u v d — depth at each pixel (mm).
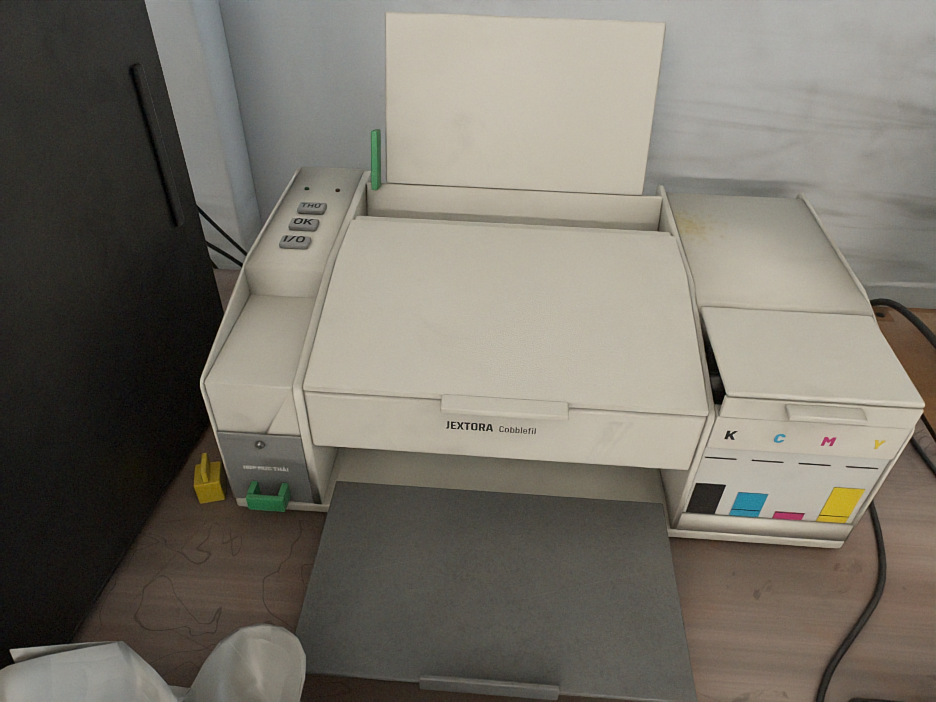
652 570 408
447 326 420
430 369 401
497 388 393
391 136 528
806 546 462
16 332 325
